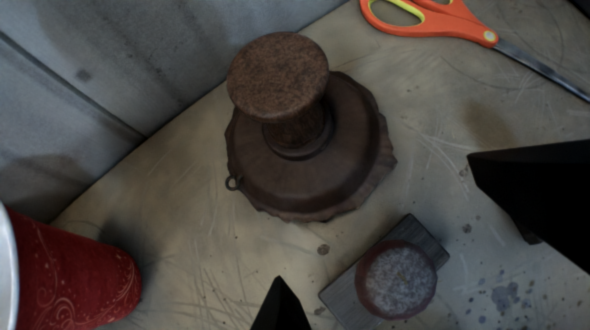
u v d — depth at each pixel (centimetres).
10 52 11.7
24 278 9.7
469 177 18.0
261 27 21.4
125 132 21.3
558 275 15.2
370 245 17.9
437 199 18.0
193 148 21.8
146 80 19.0
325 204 17.5
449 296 16.2
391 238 15.9
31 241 11.1
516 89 19.1
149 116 21.6
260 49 13.2
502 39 19.7
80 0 12.4
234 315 17.9
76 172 20.9
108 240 20.8
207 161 21.3
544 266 15.5
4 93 12.9
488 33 19.8
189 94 22.4
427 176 18.5
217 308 18.2
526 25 20.4
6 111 13.7
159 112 21.9
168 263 19.6
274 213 18.2
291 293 8.0
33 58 13.0
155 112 21.7
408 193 18.4
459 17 20.7
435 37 21.3
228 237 19.5
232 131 19.1
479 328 15.3
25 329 9.5
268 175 17.6
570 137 17.4
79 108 17.2
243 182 18.7
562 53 19.2
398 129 19.7
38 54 12.9
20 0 10.3
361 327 14.8
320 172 17.2
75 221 21.8
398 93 20.4
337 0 23.4
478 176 7.9
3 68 11.9
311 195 16.9
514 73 19.4
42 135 16.6
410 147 19.2
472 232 17.0
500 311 15.4
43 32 12.2
